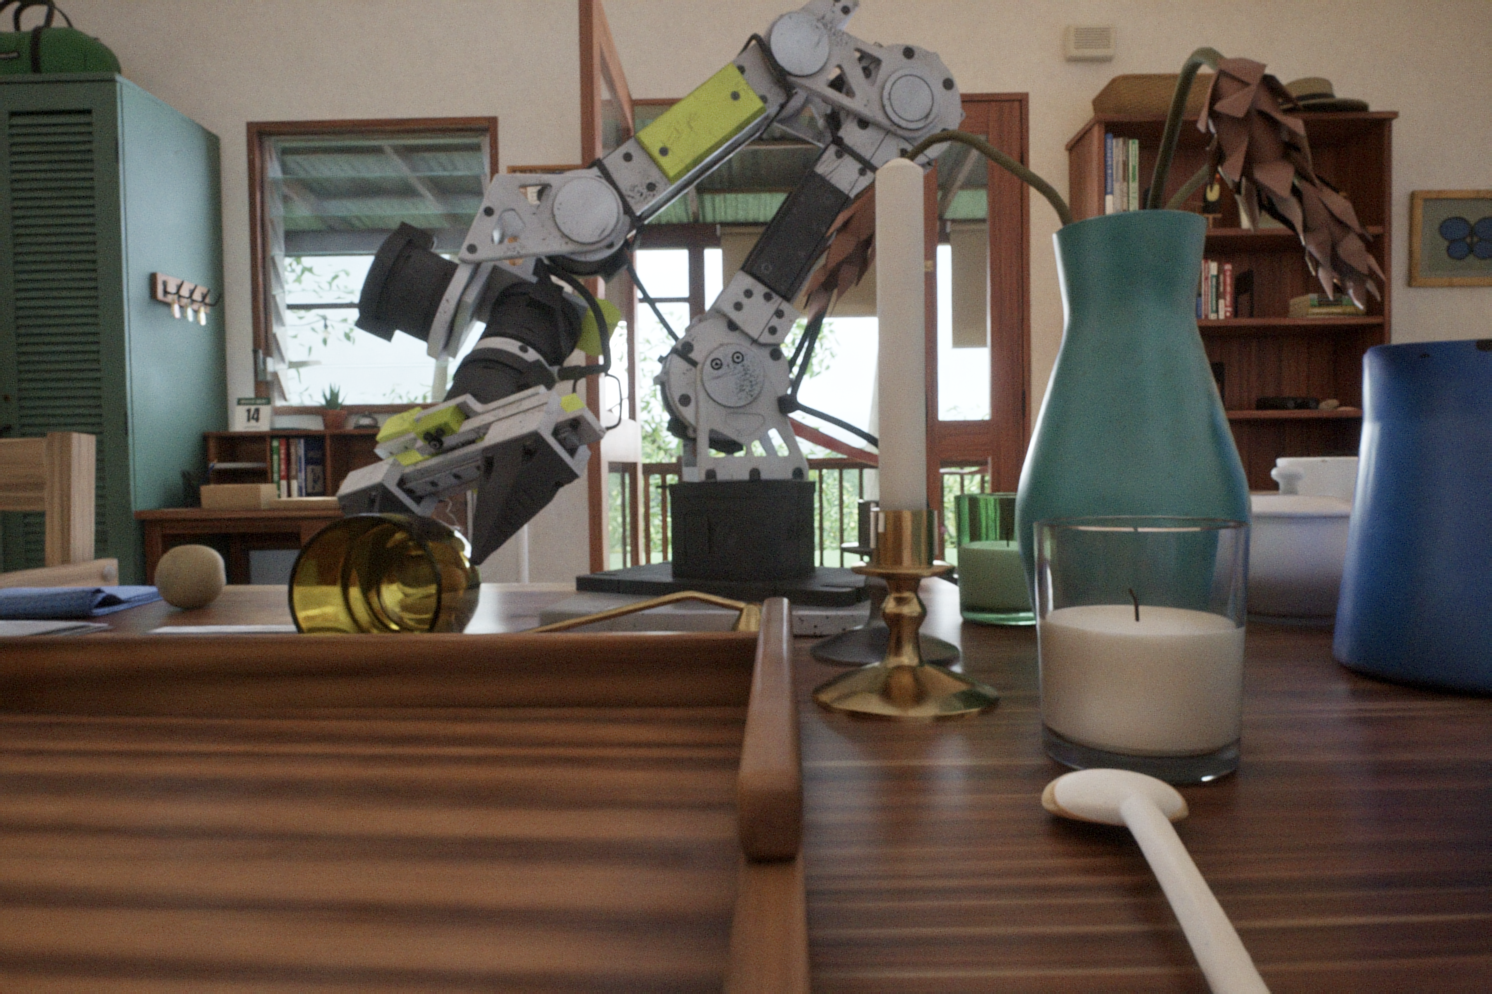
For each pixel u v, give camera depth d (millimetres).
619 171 630
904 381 403
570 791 280
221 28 3268
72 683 388
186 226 3069
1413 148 3253
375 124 3268
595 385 2403
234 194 3288
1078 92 3255
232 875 224
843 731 367
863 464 6408
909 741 353
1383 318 3006
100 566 1068
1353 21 3239
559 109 3270
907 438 404
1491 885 226
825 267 548
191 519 2818
